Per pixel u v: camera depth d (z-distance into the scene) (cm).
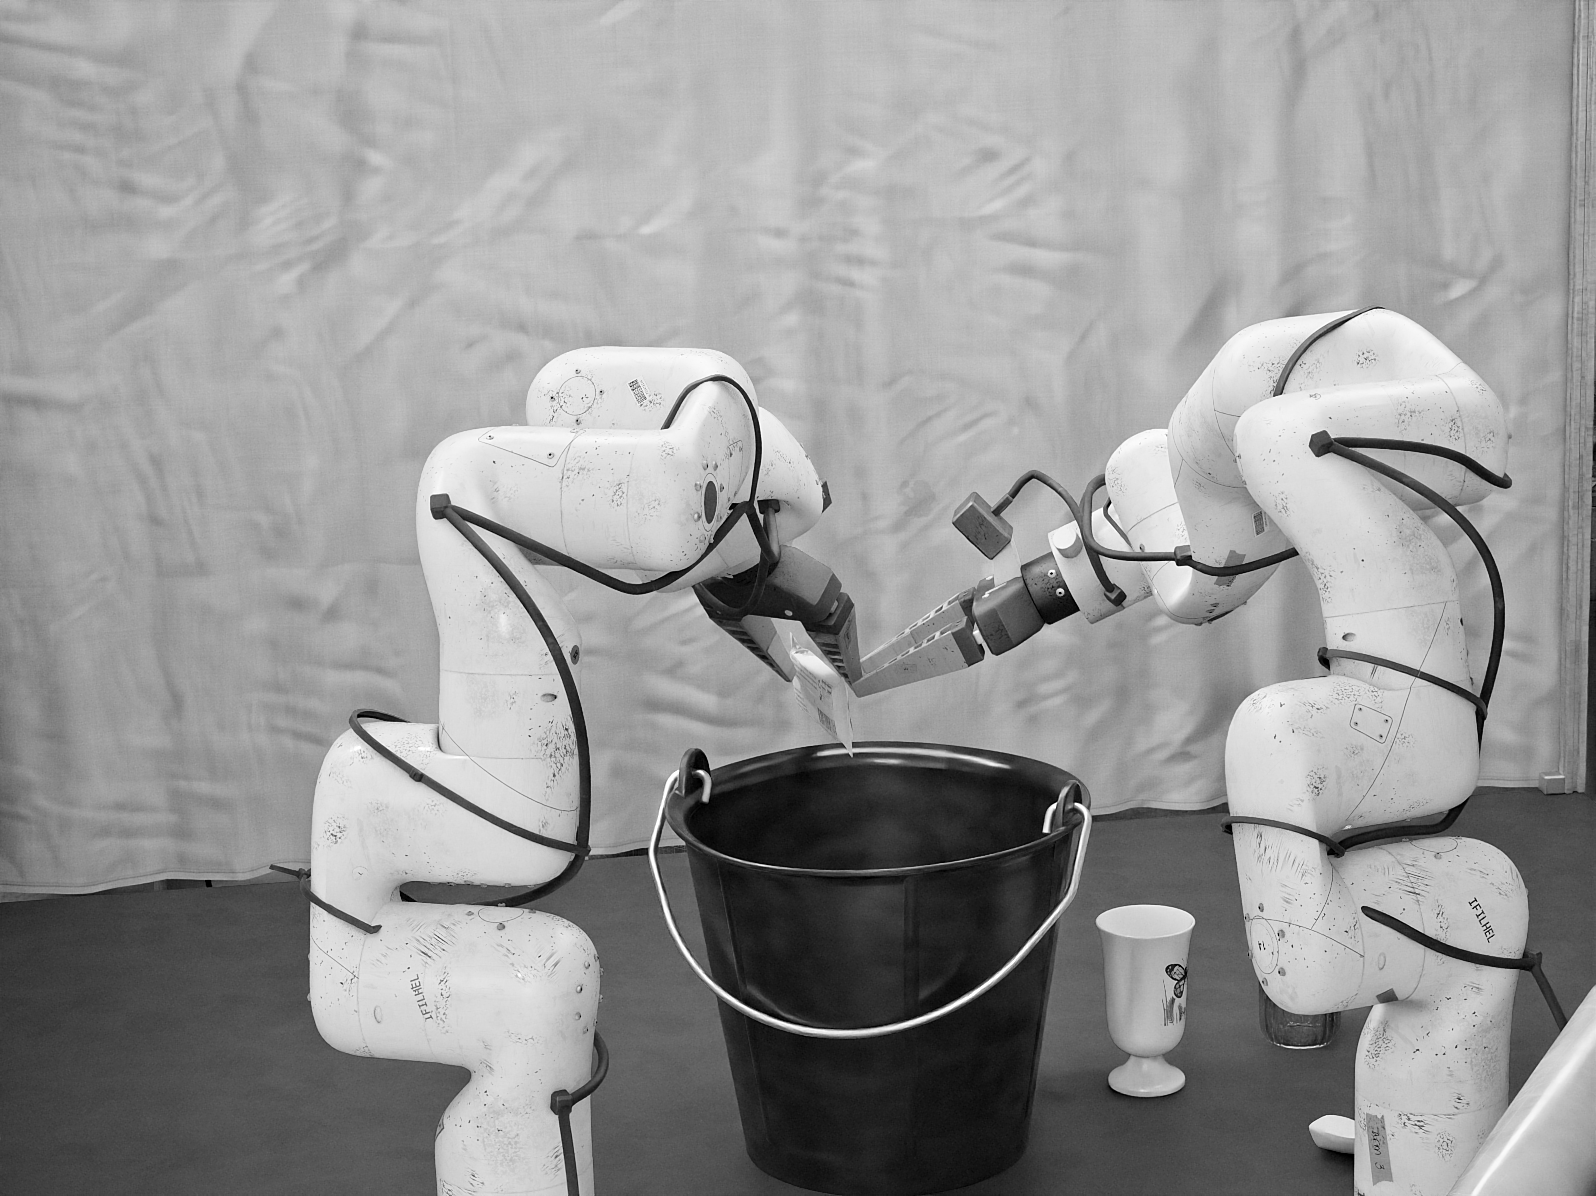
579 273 342.1
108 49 332.4
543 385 240.9
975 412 350.9
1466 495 242.9
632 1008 315.8
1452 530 360.3
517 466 230.1
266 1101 298.5
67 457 339.9
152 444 341.4
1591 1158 121.0
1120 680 360.0
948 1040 272.5
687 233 341.7
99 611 344.2
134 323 338.7
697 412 232.8
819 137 342.8
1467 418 241.0
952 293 347.9
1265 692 234.0
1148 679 360.5
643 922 336.4
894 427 349.6
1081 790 281.4
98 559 343.1
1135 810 383.5
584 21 337.1
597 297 343.1
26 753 346.0
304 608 346.6
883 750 294.1
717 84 339.9
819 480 267.0
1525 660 363.1
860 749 294.1
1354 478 234.9
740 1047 278.7
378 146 336.6
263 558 346.2
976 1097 275.6
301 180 337.1
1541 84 349.7
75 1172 285.9
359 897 229.8
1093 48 344.3
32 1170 286.6
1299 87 347.5
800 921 269.2
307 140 336.6
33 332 336.5
